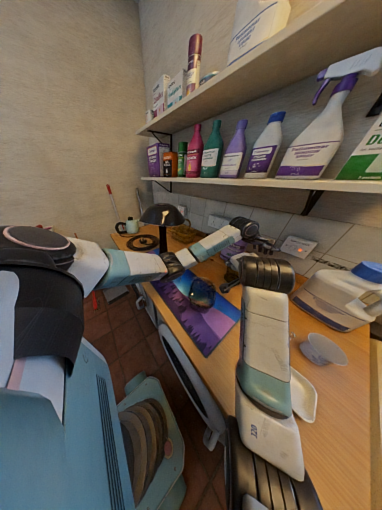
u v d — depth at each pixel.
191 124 0.717
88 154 0.952
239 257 0.367
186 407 0.732
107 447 0.102
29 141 0.769
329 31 0.252
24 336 0.064
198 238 0.970
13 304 0.069
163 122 0.683
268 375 0.178
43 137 0.792
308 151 0.332
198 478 0.561
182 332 0.396
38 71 0.677
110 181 1.122
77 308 0.104
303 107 0.403
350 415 0.257
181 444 0.533
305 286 0.435
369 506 0.187
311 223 0.471
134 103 0.963
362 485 0.200
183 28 0.605
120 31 0.767
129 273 0.248
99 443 0.094
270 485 0.141
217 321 0.421
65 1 0.629
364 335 0.382
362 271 0.325
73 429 0.074
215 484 0.550
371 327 0.413
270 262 0.211
